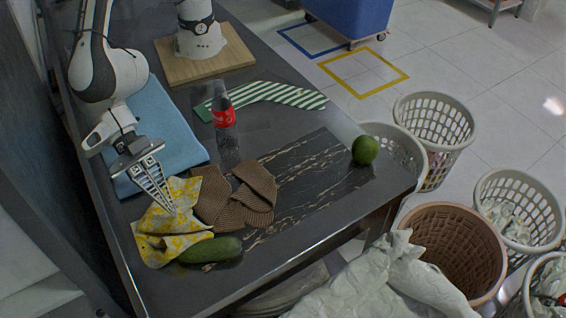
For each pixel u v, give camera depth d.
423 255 1.558
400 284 0.846
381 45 2.909
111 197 0.905
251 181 0.923
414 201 1.936
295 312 0.868
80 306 0.958
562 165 2.102
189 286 0.760
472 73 2.699
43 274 0.634
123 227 0.850
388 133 1.711
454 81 2.624
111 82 0.652
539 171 2.070
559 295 1.171
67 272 0.591
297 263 0.835
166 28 1.441
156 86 1.162
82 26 0.623
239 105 1.126
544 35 3.186
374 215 0.916
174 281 0.767
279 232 0.849
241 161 0.987
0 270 0.569
